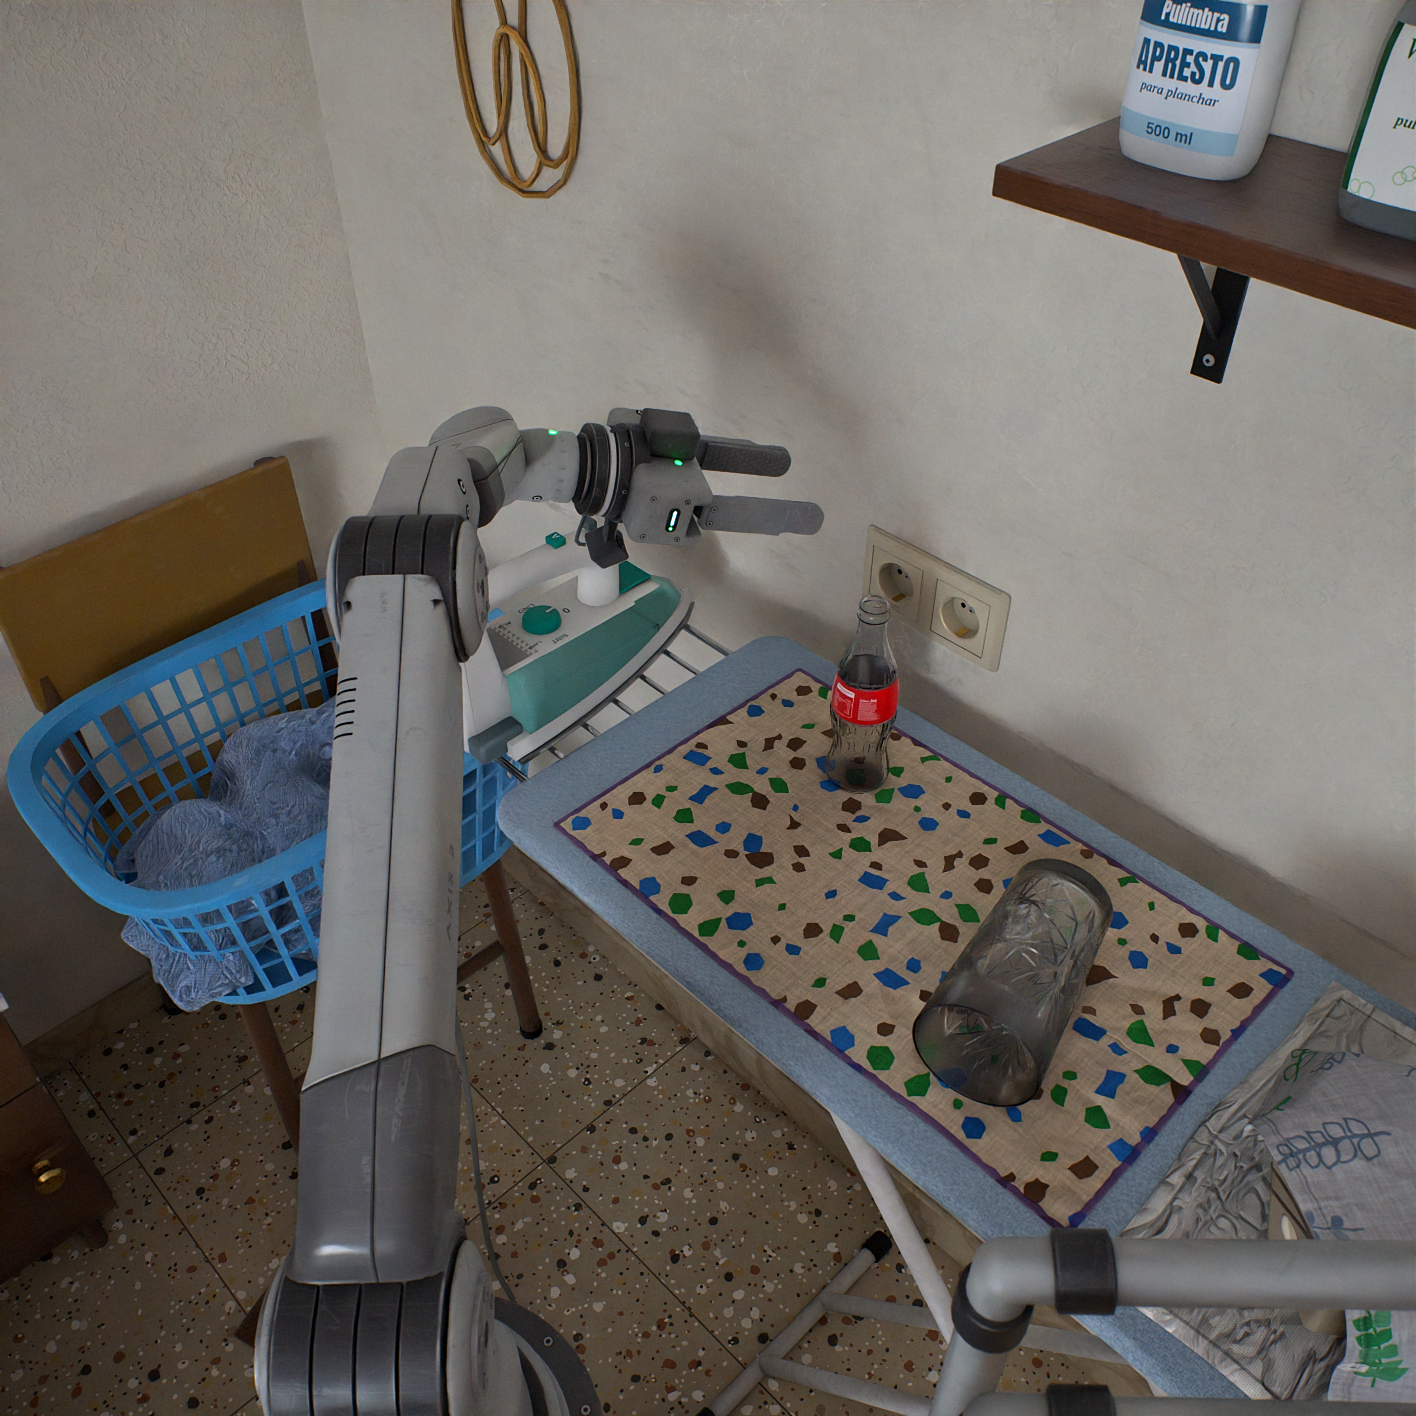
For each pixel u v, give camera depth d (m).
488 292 1.412
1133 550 0.955
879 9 0.895
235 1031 1.924
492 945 1.780
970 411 1.005
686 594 1.229
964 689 1.159
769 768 1.071
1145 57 0.674
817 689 1.147
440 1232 0.518
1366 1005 0.891
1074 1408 0.328
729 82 1.024
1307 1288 0.347
